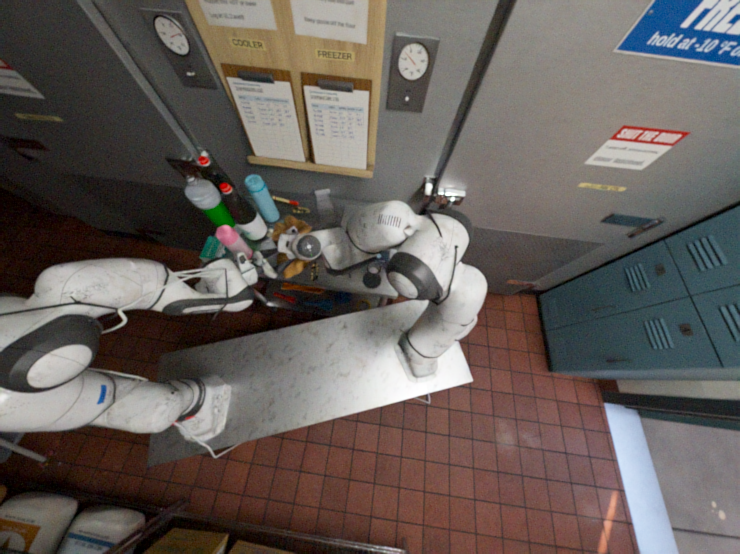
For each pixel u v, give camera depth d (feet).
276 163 3.211
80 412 1.450
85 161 3.840
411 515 4.505
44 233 6.838
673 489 4.791
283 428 2.819
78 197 5.180
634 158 2.549
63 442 4.788
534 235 3.976
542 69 1.978
